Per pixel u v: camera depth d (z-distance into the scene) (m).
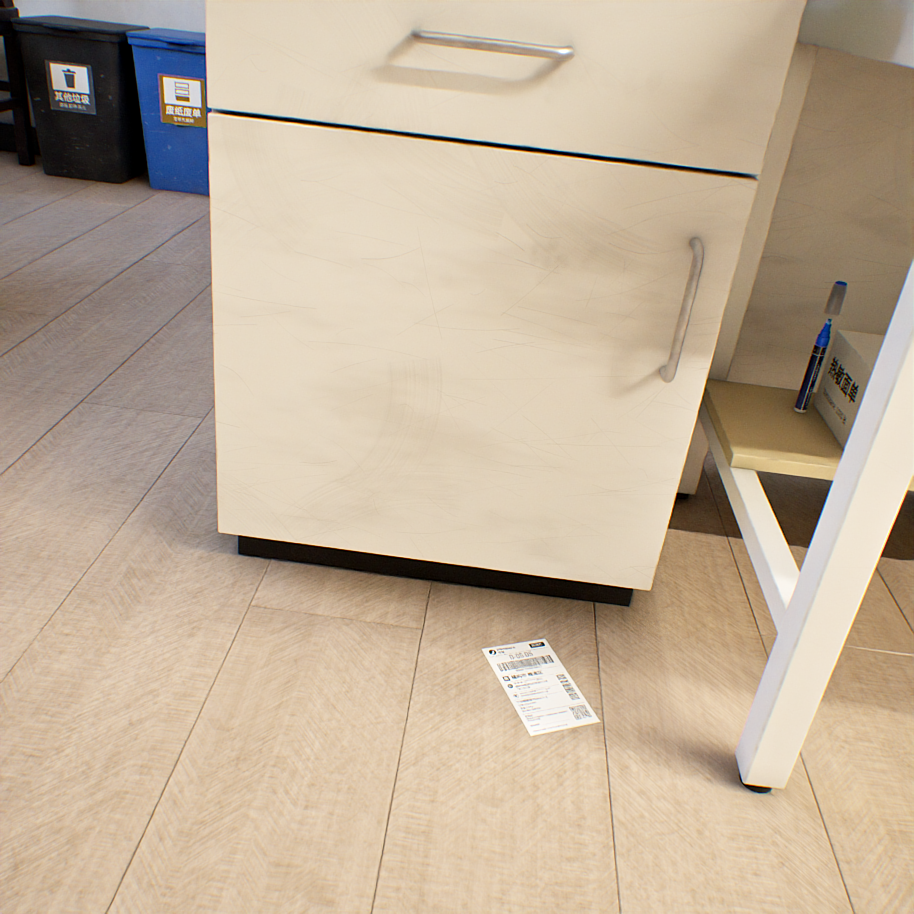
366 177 0.819
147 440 1.321
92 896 0.688
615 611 1.072
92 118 2.560
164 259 2.077
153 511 1.159
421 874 0.734
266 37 0.771
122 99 2.555
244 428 0.956
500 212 0.824
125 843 0.731
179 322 1.743
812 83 1.119
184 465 1.268
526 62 0.762
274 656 0.943
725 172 0.810
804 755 0.896
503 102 0.779
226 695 0.887
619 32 0.745
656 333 0.866
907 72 1.104
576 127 0.783
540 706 0.917
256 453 0.969
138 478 1.225
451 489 0.969
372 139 0.803
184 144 2.574
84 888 0.693
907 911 0.750
